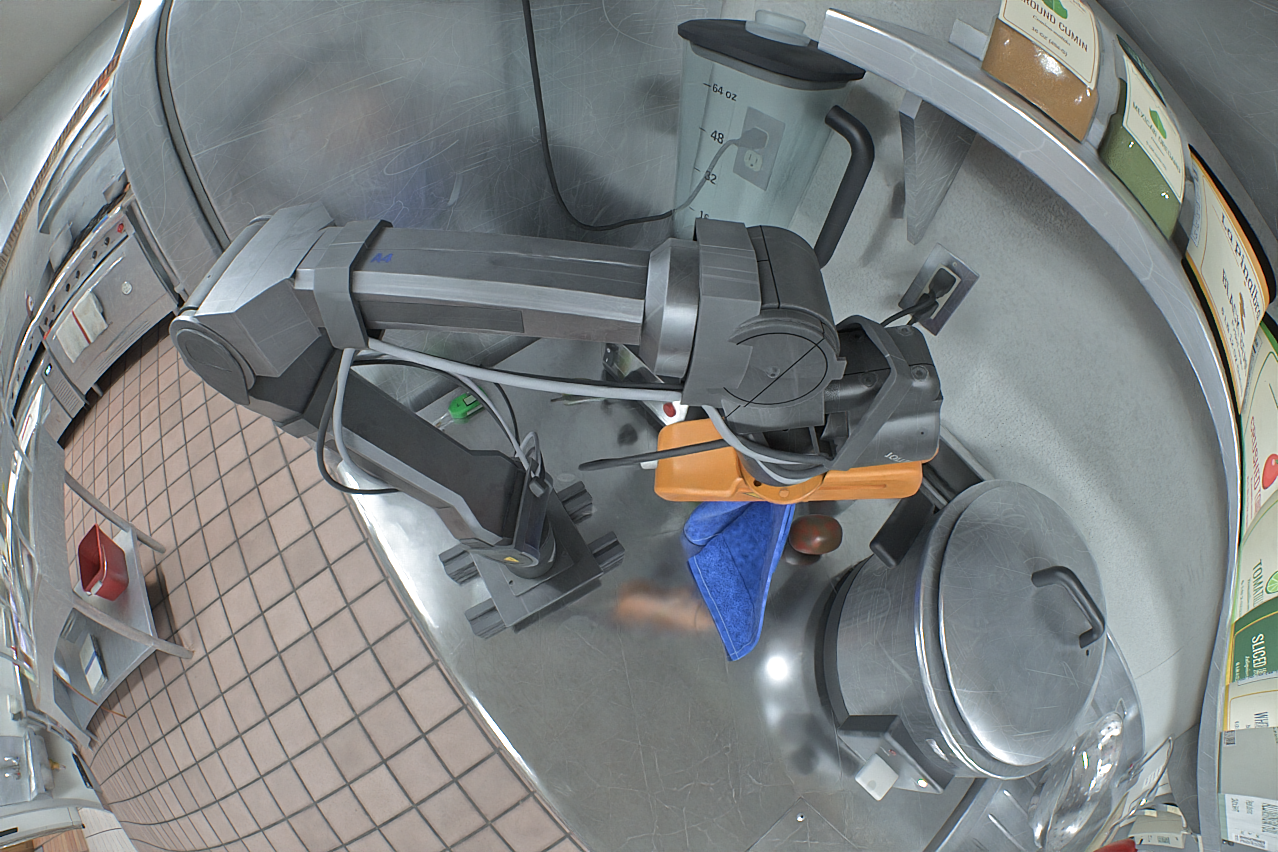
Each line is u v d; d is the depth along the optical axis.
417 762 1.053
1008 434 0.509
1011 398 0.483
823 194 0.566
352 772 1.001
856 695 0.407
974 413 0.544
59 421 1.216
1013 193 0.356
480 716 0.454
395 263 0.165
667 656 0.500
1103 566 0.420
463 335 0.635
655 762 0.434
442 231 0.177
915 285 0.527
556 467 0.621
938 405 0.185
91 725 0.555
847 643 0.442
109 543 0.907
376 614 1.274
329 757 1.011
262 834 0.784
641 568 0.555
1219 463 0.165
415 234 0.175
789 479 0.210
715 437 0.313
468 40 0.341
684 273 0.158
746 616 0.516
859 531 0.594
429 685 1.180
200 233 0.286
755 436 0.215
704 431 0.318
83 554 0.811
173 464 1.448
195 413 1.591
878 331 0.183
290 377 0.231
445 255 0.169
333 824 0.890
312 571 1.317
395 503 0.575
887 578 0.416
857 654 0.416
